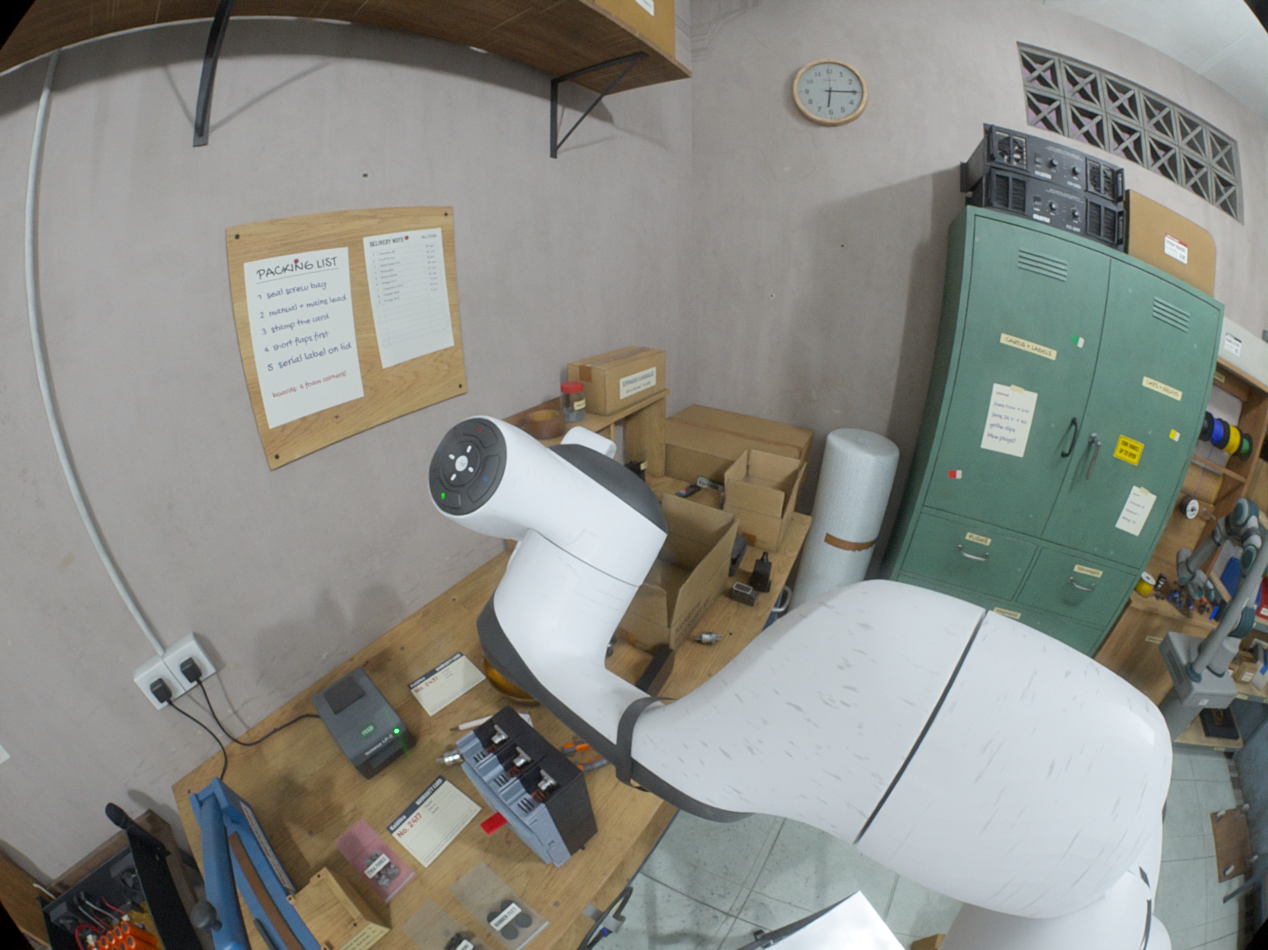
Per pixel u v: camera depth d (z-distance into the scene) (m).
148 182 0.267
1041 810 0.060
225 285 0.476
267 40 0.307
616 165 1.272
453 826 0.546
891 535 1.805
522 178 0.978
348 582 0.848
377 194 0.674
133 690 0.366
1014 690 0.088
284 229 0.531
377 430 0.850
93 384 0.291
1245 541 0.377
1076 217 0.668
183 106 0.250
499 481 0.266
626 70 0.815
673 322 1.889
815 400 1.844
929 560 1.336
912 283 1.416
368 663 0.852
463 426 0.284
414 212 0.755
